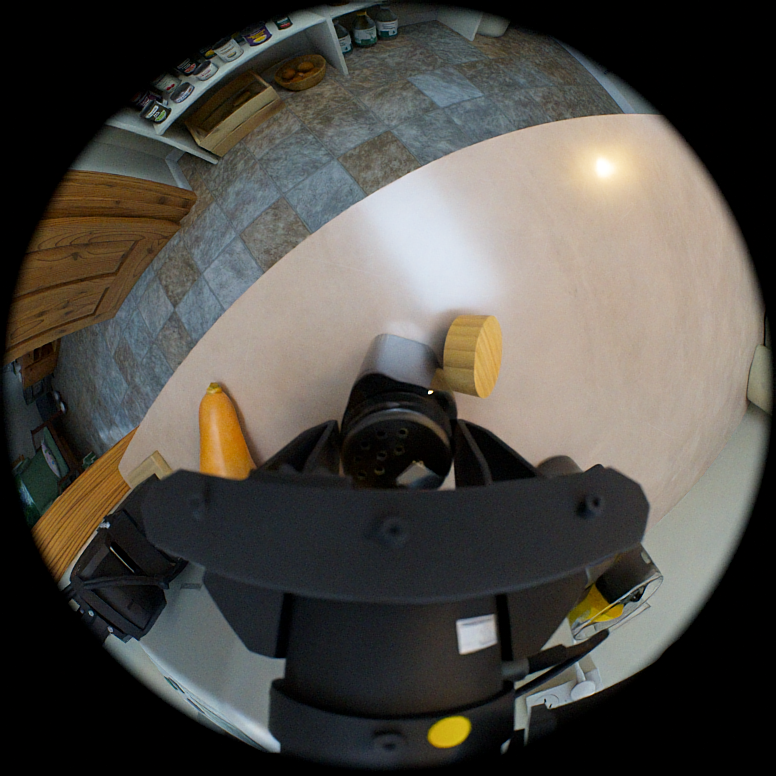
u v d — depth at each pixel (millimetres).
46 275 299
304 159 814
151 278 988
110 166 325
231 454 178
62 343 1128
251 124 683
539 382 185
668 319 155
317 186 865
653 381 179
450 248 156
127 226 569
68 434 1553
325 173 843
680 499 251
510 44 411
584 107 548
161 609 123
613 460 212
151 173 565
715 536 132
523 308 167
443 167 135
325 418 202
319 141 781
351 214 150
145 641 101
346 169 837
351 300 171
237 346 184
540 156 123
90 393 1285
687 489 243
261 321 177
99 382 1239
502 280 161
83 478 205
